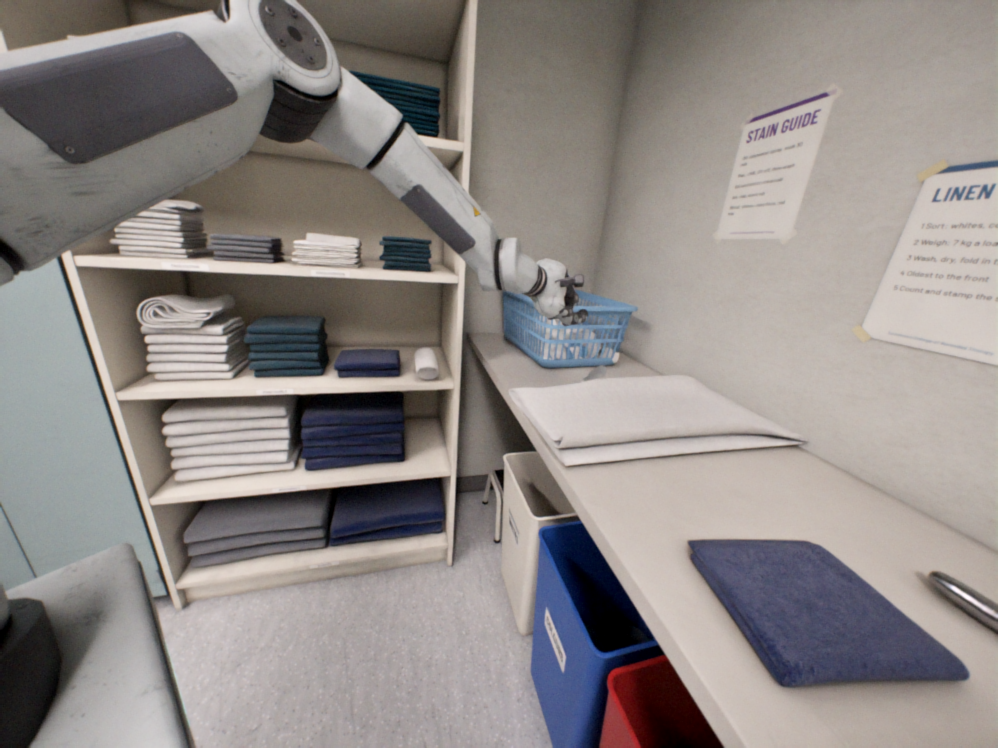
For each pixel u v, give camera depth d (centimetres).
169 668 22.1
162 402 111.5
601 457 67.4
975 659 37.7
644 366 127.8
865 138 67.8
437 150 95.5
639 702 69.1
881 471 66.1
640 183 131.6
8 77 19.1
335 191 126.7
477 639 118.4
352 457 125.8
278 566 125.5
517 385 101.5
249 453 116.5
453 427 122.4
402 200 46.0
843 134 71.1
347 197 128.2
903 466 63.2
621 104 141.5
